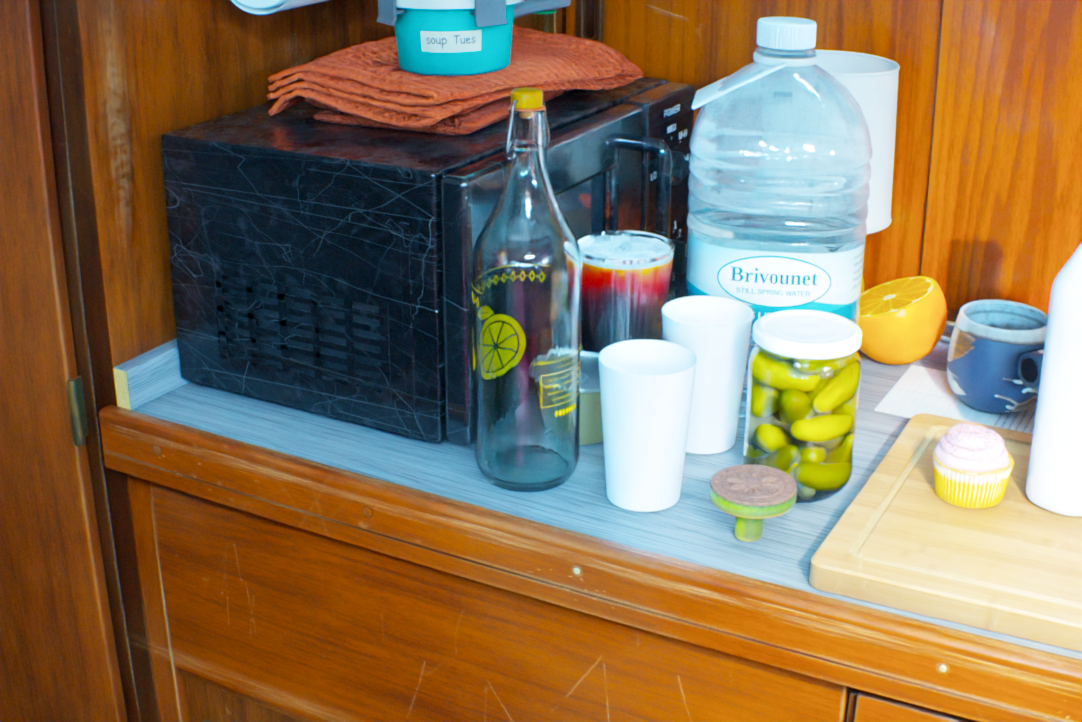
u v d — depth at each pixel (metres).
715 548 1.084
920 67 1.471
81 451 1.344
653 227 1.455
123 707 1.461
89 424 1.347
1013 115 1.424
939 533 1.057
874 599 1.004
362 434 1.271
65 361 1.306
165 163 1.280
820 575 1.019
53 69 1.219
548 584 1.105
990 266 1.488
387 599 1.230
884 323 1.369
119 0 1.224
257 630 1.328
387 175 1.163
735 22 1.555
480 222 1.158
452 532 1.136
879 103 1.375
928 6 1.445
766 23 1.225
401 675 1.253
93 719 1.464
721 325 1.252
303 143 1.233
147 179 1.301
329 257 1.221
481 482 1.186
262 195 1.235
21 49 1.198
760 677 1.067
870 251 1.566
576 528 1.114
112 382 1.315
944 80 1.448
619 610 1.080
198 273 1.303
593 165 1.313
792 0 1.515
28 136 1.227
